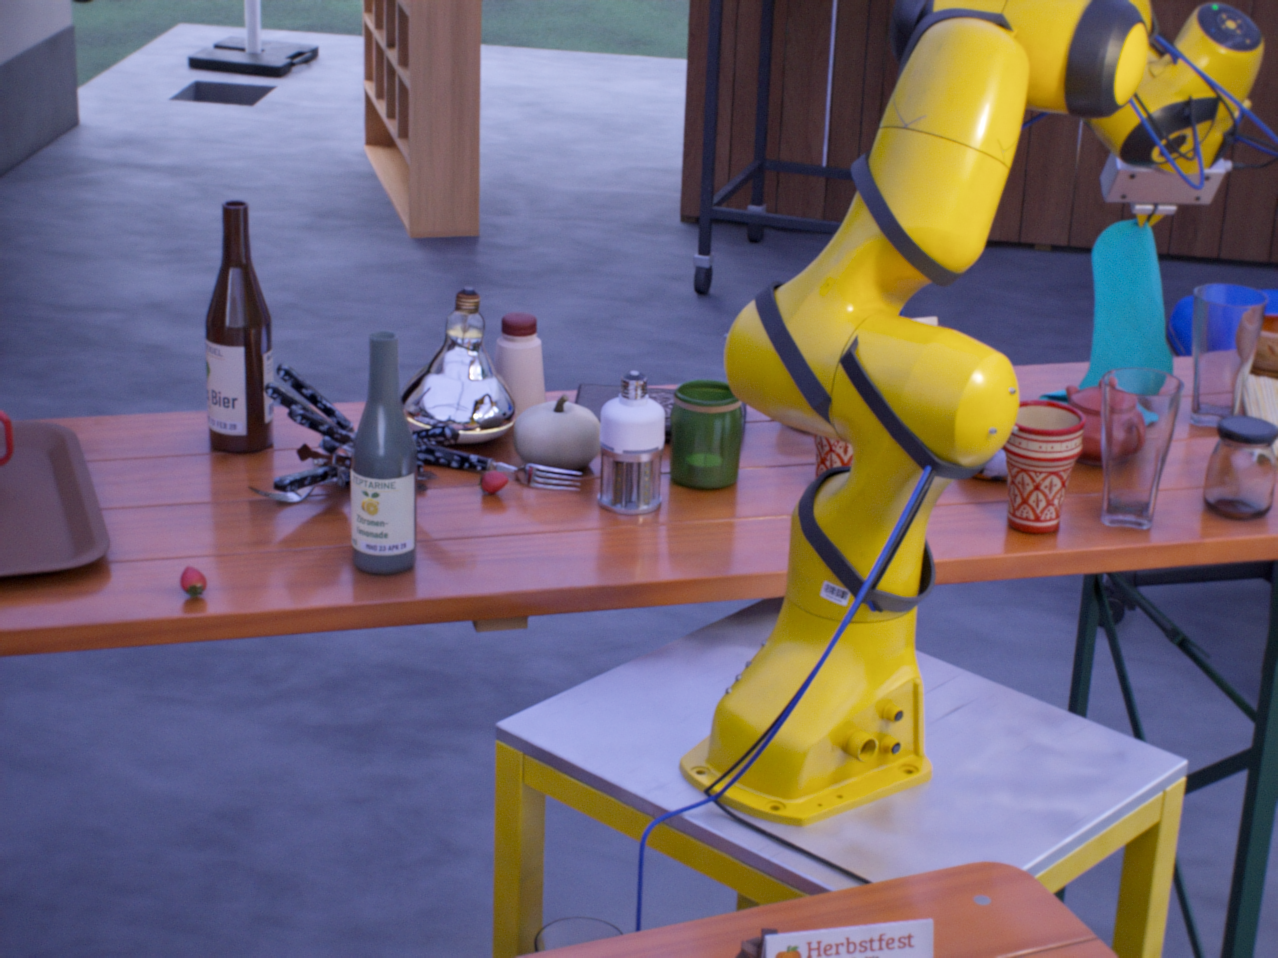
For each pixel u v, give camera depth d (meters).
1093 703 3.735
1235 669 3.859
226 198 6.047
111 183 6.131
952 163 1.932
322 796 3.396
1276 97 5.650
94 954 3.024
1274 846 3.364
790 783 1.990
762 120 5.752
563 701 2.161
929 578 2.045
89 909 3.115
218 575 2.244
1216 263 5.845
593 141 6.672
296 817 3.342
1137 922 2.147
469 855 3.268
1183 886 2.765
